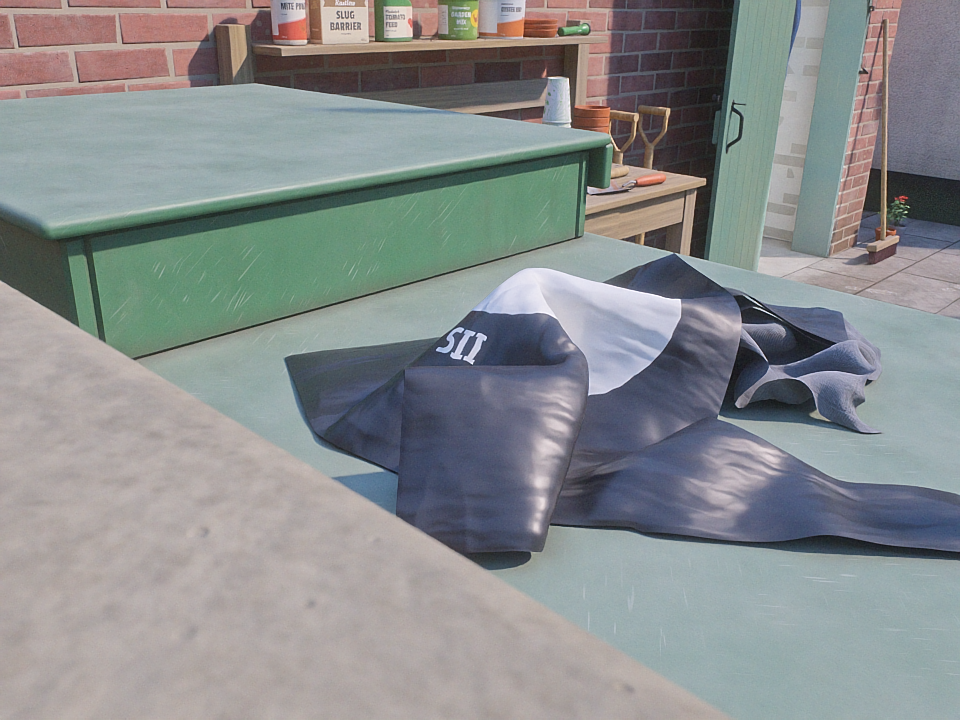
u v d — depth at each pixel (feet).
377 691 0.228
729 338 1.674
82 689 0.227
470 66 9.055
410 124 2.973
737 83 10.992
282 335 2.101
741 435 1.474
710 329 1.667
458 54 8.887
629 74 11.000
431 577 0.273
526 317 1.531
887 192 20.496
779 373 1.871
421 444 1.311
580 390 1.383
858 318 2.280
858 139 16.531
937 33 18.923
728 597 1.212
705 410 1.648
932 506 1.418
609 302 1.657
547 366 1.395
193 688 0.228
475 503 1.272
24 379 0.404
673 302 1.661
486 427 1.314
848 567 1.281
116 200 1.848
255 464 0.336
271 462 0.341
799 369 1.867
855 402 1.703
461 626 0.252
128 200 1.850
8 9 5.938
